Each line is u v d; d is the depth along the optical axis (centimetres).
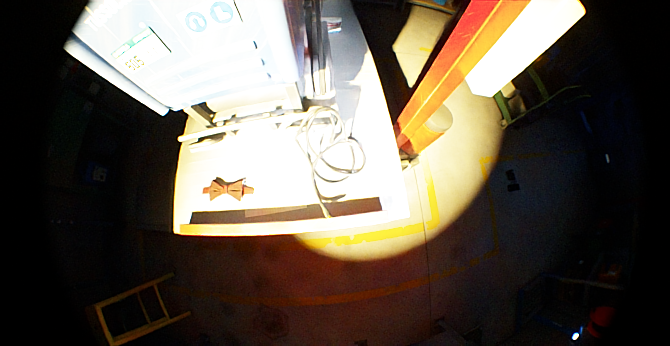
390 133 47.6
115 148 84.7
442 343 64.5
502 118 137.2
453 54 24.5
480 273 97.4
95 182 61.7
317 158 42.1
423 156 117.6
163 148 106.9
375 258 98.7
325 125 35.2
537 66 76.9
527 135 136.5
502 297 91.6
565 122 163.4
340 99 49.5
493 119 134.9
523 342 64.2
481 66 23.6
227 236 95.5
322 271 95.0
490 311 88.6
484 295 92.6
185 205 38.5
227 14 10.9
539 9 8.4
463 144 123.3
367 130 47.3
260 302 86.4
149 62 11.4
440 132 50.7
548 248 103.5
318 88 33.8
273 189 41.7
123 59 8.6
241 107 35.1
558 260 99.8
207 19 10.5
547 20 8.3
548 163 130.6
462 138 124.7
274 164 43.4
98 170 65.4
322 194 42.2
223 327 77.6
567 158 139.5
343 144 45.8
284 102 35.8
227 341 74.6
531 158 128.6
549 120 153.3
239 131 37.3
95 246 60.6
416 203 108.8
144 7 5.6
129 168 98.8
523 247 103.4
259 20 13.0
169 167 52.0
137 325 60.1
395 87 132.4
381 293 93.0
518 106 110.3
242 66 18.2
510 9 11.5
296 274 93.4
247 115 35.3
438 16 185.6
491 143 126.8
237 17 11.6
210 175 41.4
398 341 83.5
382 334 85.0
